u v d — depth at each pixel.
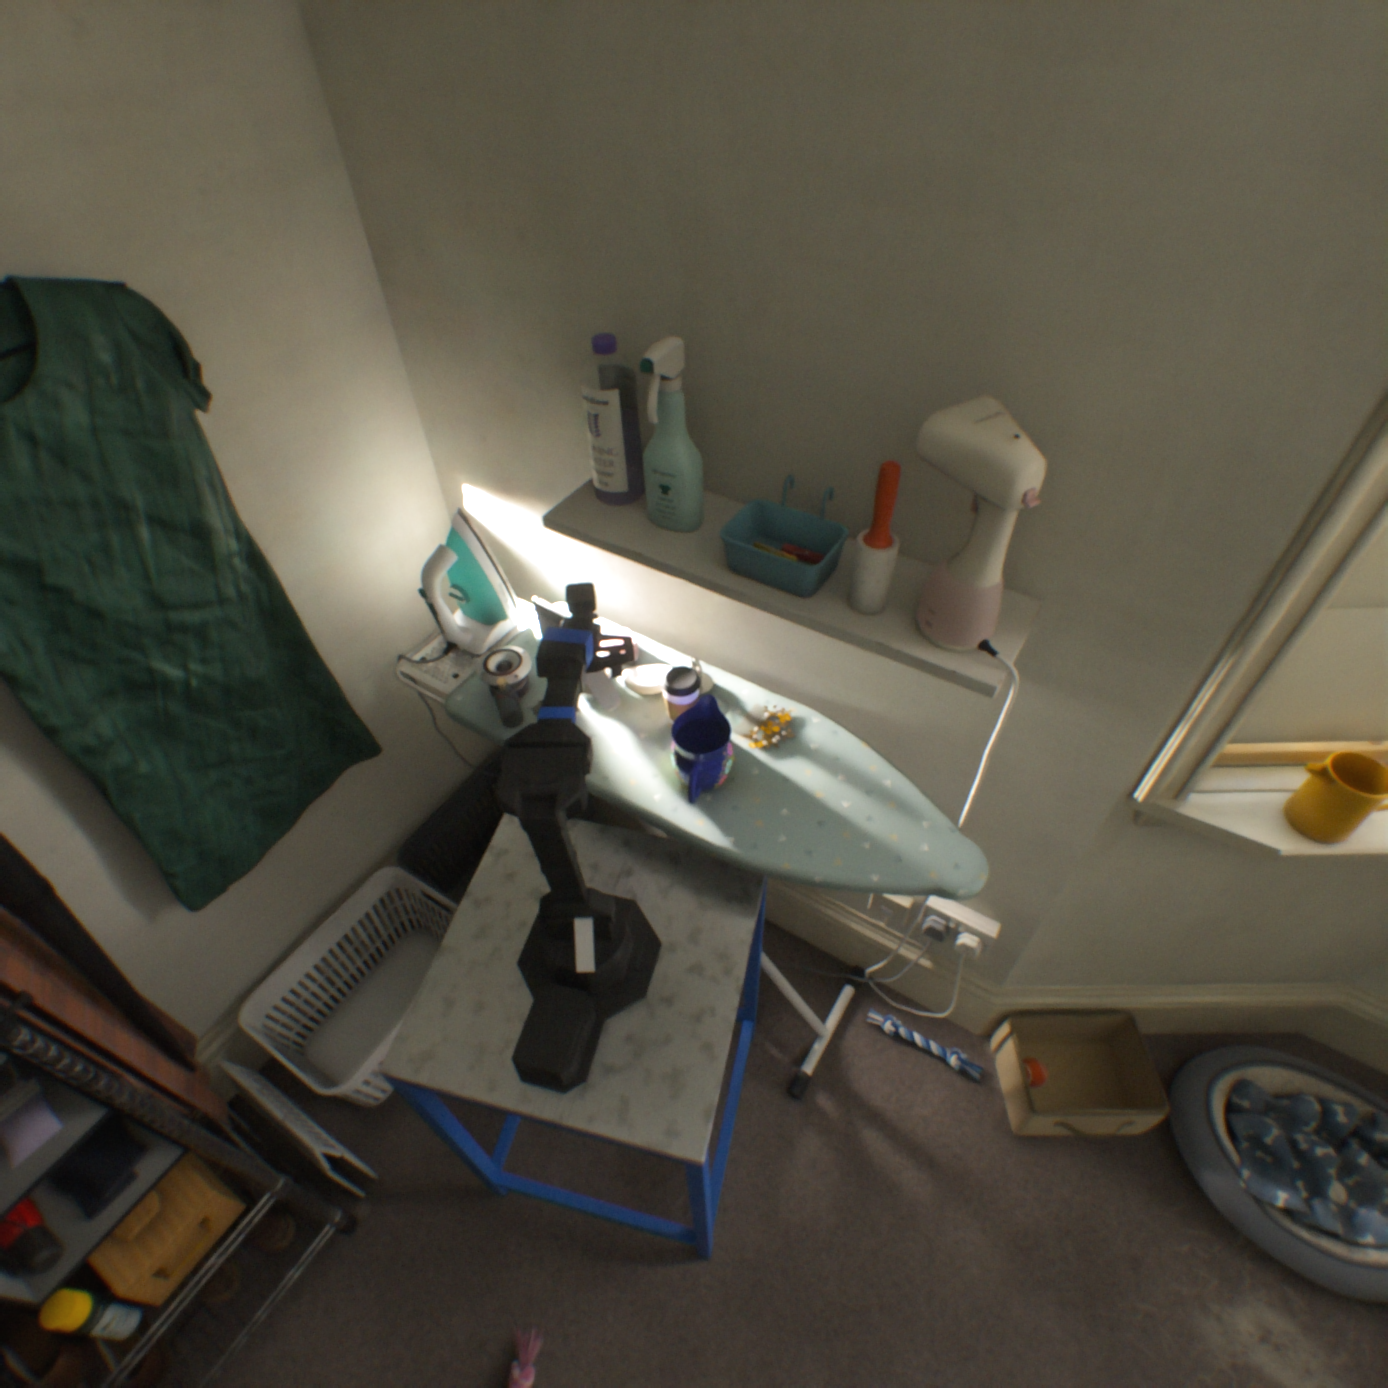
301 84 1.158
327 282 1.305
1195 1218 1.614
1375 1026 1.714
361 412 1.452
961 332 0.907
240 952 1.714
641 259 1.072
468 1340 1.524
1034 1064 1.760
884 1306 1.536
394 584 1.679
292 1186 1.407
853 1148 1.722
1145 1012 1.770
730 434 1.177
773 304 1.010
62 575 1.057
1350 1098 1.645
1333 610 0.968
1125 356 0.833
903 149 0.824
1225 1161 1.573
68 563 1.058
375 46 1.088
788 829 1.254
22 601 1.052
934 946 1.768
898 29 0.763
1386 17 0.598
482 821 2.205
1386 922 1.502
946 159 0.809
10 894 0.902
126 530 1.109
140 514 1.115
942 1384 1.457
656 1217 1.649
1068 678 1.126
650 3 0.866
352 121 1.191
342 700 1.544
